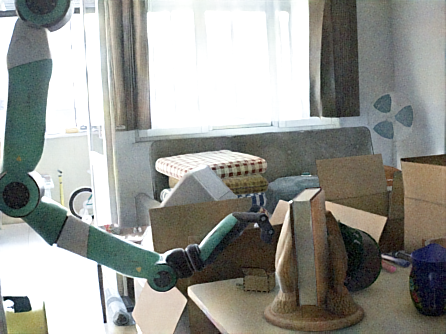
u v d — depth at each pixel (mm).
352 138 4255
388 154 5027
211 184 2823
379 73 4921
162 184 3773
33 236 5325
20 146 1170
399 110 4958
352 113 4684
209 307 1244
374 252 1253
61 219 1214
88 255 1237
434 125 4515
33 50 1146
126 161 4285
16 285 3806
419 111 4686
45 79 1183
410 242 1545
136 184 4326
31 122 1174
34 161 1191
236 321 1155
